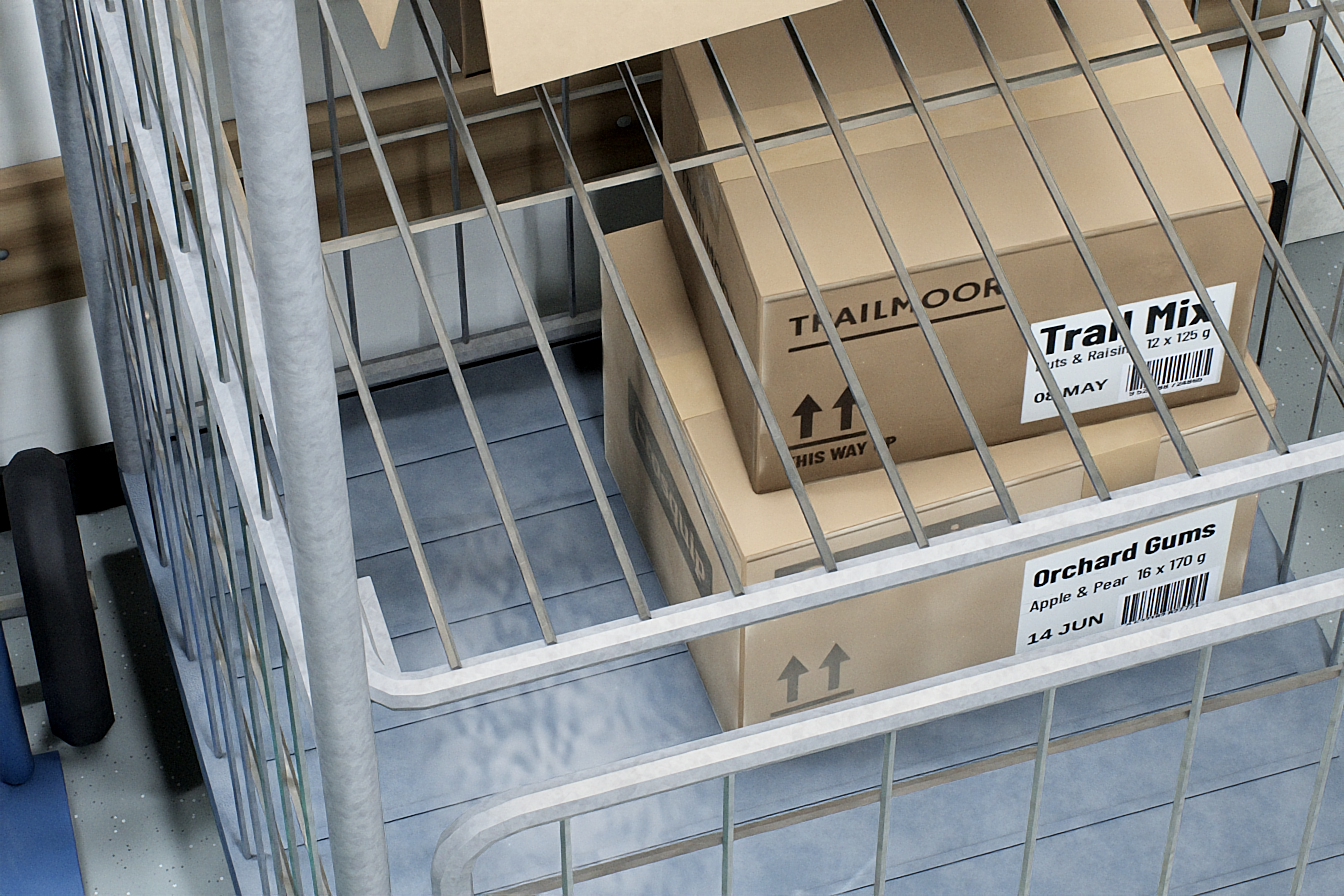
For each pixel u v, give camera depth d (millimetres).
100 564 2759
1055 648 1650
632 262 2406
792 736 1625
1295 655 2489
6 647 2531
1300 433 2821
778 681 2380
